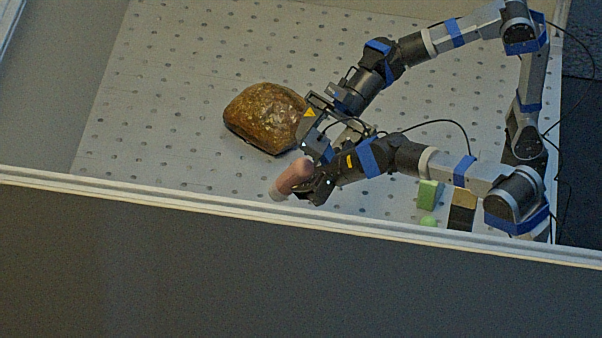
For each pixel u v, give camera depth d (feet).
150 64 11.978
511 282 7.650
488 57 12.311
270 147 11.324
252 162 11.320
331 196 11.138
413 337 7.971
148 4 12.474
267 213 7.631
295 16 12.494
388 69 10.466
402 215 11.057
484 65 12.240
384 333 7.978
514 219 9.141
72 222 7.759
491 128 11.745
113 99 11.679
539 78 10.649
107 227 7.751
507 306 7.754
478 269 7.622
